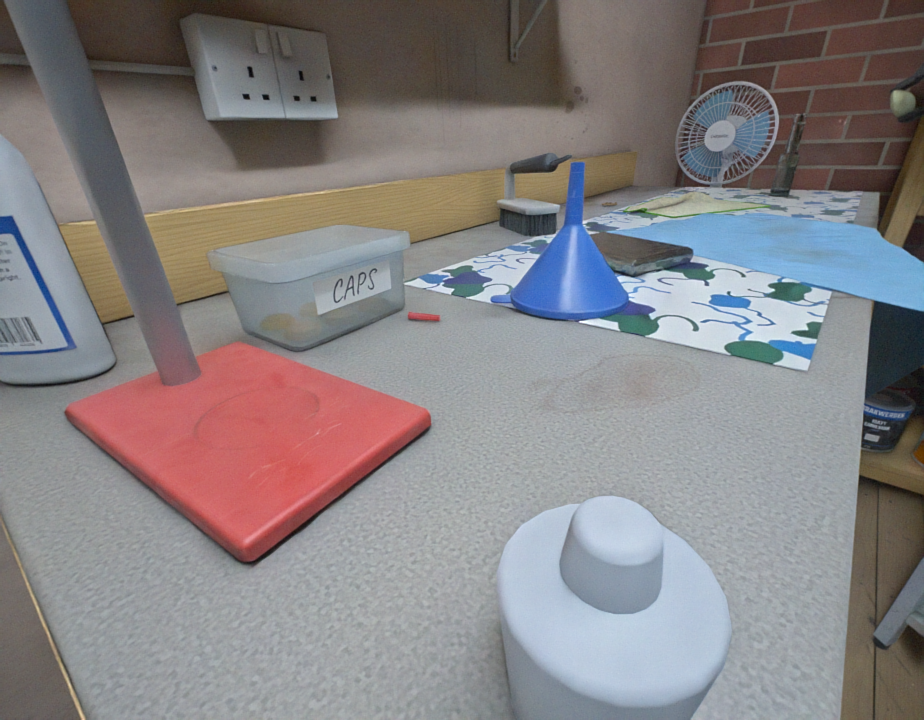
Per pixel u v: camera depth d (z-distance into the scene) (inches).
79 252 16.25
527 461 9.12
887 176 53.91
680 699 3.52
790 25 54.04
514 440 9.77
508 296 18.01
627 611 3.91
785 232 26.18
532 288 16.48
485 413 10.77
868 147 53.95
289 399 10.63
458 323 16.07
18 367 12.59
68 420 10.93
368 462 8.68
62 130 8.78
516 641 4.00
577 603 4.04
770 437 9.50
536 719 4.39
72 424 11.07
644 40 47.56
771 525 7.42
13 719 19.39
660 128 57.69
